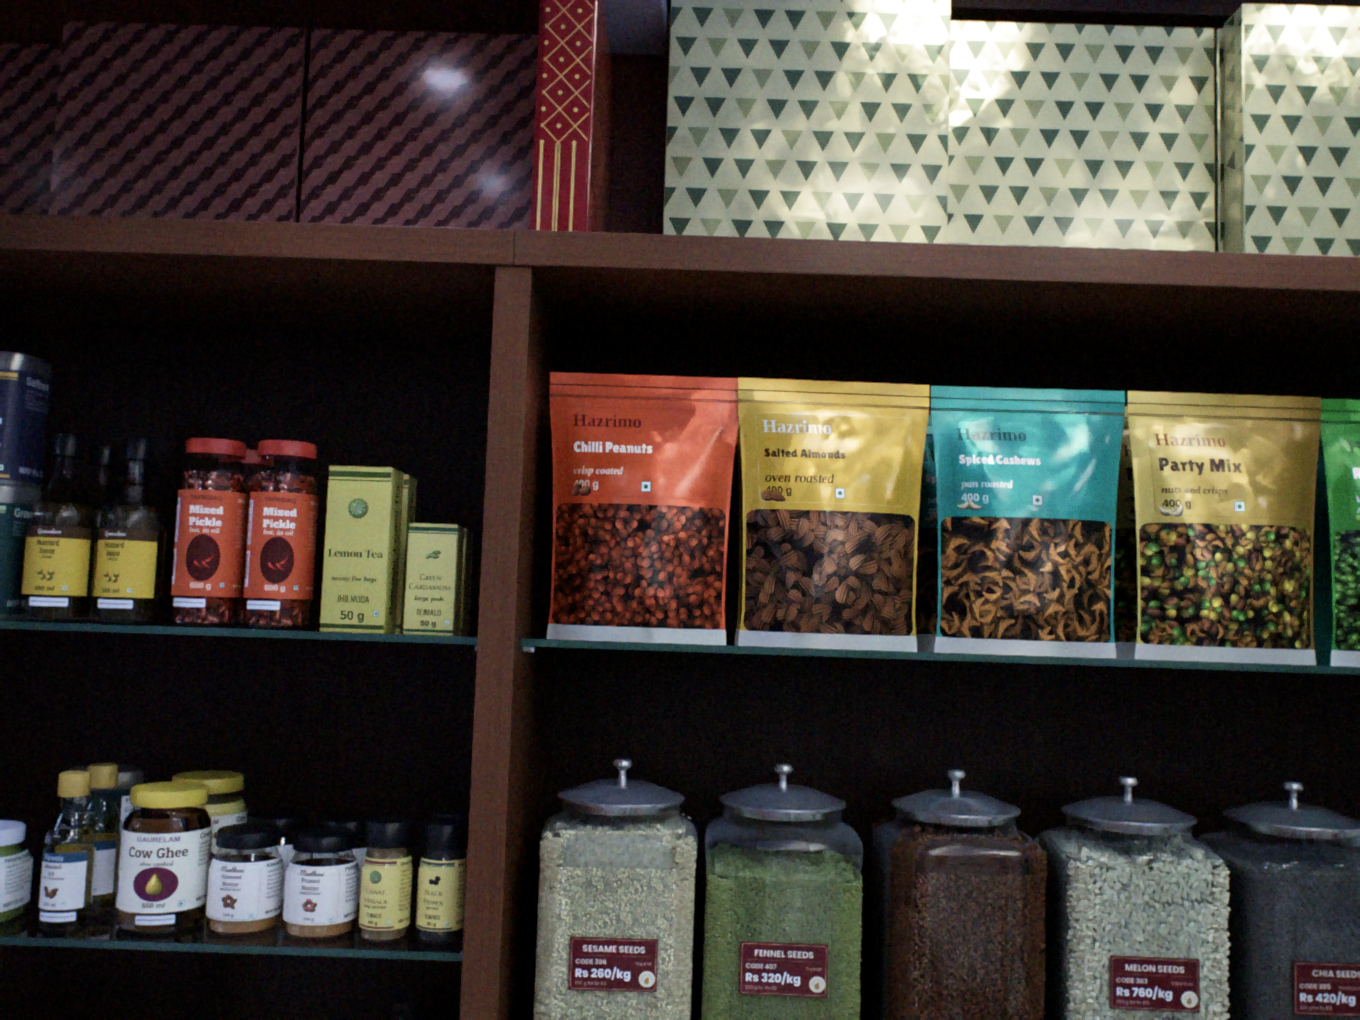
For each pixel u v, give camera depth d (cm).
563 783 144.4
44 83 146.8
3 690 145.6
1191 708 144.8
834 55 140.3
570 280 121.9
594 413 123.7
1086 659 115.8
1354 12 140.5
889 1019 117.3
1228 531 120.3
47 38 153.8
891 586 120.6
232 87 140.3
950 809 119.7
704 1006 117.0
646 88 152.9
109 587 119.1
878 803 144.0
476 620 146.1
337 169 139.4
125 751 145.0
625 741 144.8
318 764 144.7
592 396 124.2
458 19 153.8
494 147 139.6
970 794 123.8
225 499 120.7
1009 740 144.6
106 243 117.3
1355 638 121.3
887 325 136.4
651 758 144.6
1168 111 145.9
